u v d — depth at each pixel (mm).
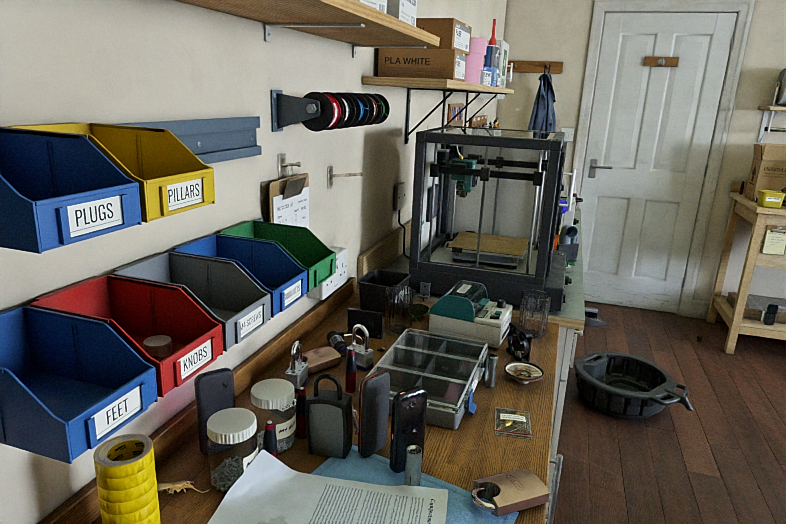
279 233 976
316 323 1310
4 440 476
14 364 574
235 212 955
